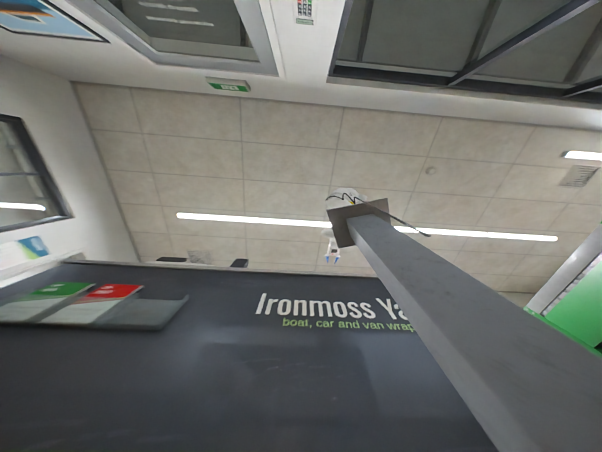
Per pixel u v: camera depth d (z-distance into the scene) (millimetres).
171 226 2780
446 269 287
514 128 2226
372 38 1651
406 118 2162
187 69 1500
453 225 2836
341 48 1680
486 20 1565
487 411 158
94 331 582
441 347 208
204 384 465
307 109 2107
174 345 557
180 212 2676
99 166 2315
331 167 2409
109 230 2523
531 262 3198
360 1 1544
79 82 1966
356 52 1694
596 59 1740
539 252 3100
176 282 847
